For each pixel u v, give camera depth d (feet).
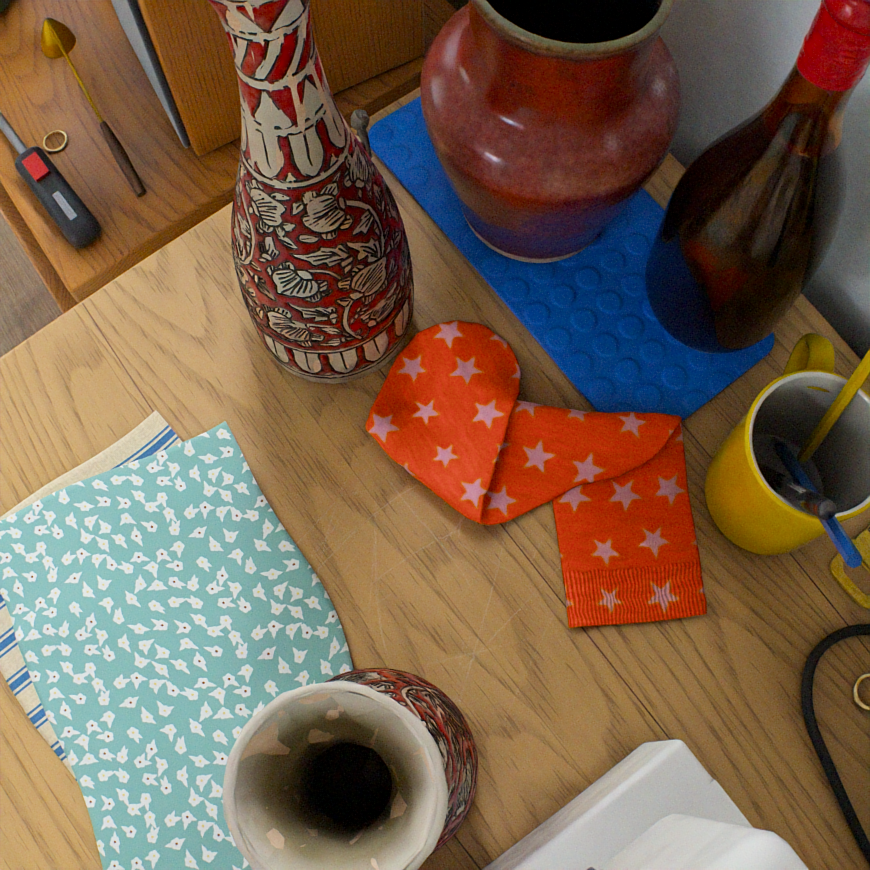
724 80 1.986
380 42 2.387
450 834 1.363
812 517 1.527
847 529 1.841
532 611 1.796
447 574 1.817
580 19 1.796
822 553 1.826
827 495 1.816
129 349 1.959
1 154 2.461
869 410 1.599
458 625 1.788
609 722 1.732
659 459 1.869
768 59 1.823
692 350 1.941
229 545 1.830
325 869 0.765
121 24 2.504
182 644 1.772
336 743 0.912
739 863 0.788
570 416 1.853
